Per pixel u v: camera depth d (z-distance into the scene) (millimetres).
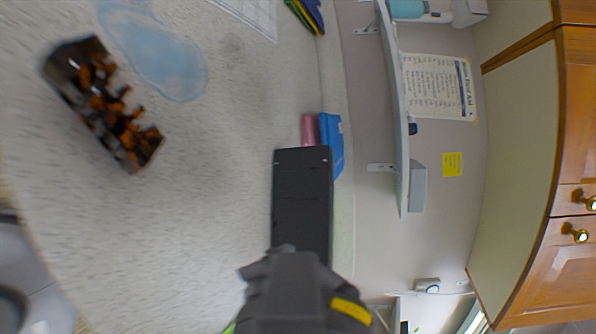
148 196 115
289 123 366
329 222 266
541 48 150
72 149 55
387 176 594
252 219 255
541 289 201
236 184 226
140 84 97
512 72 249
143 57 92
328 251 261
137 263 95
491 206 428
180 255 140
